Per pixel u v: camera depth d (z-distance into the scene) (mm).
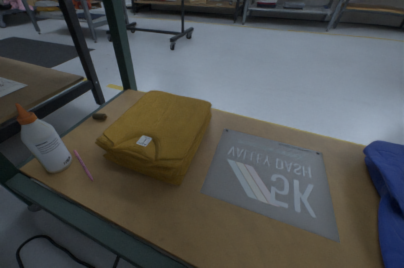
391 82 1279
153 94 661
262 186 469
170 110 601
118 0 665
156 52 1781
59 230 561
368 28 2457
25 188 478
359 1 2503
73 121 973
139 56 1702
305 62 1569
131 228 394
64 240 540
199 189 464
